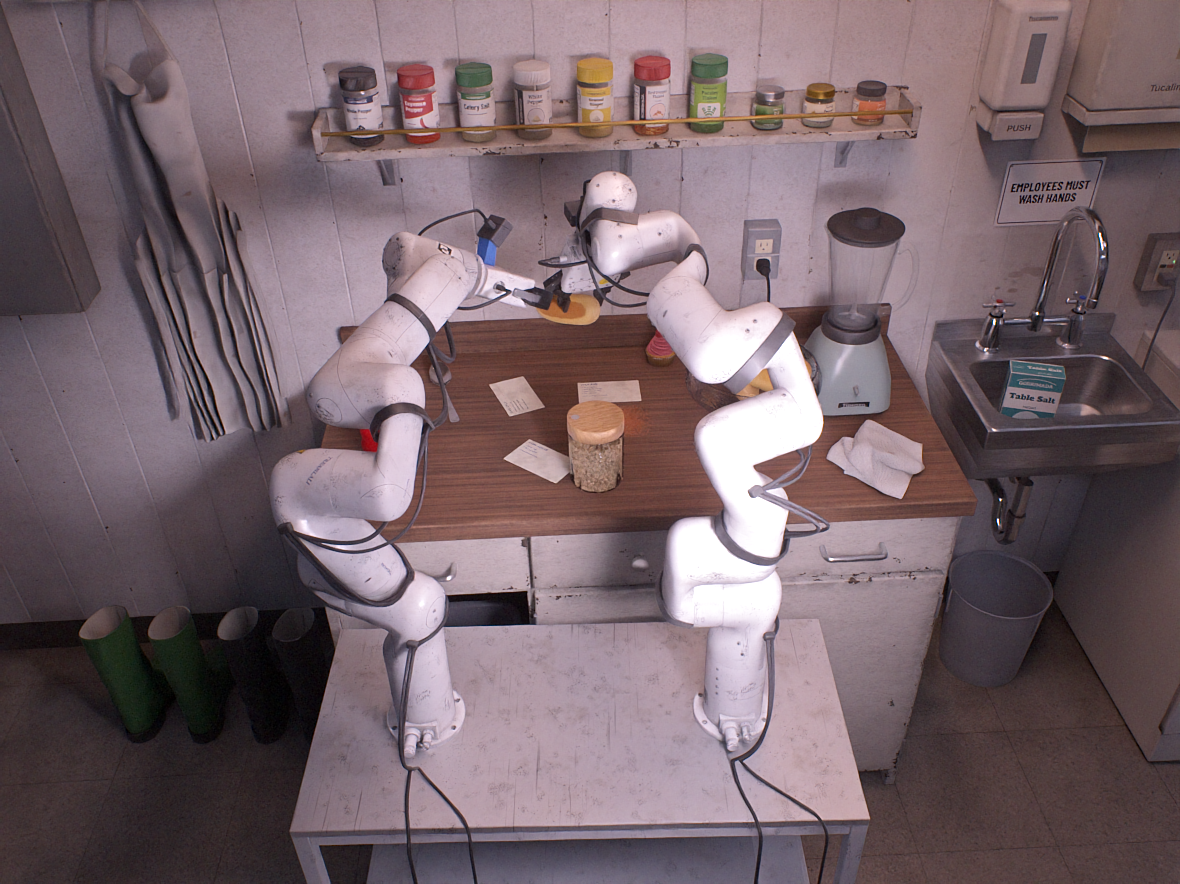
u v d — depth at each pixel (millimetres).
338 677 1743
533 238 2116
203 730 2474
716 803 1531
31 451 2378
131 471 2426
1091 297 1977
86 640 2280
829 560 1848
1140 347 2331
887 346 2229
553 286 1669
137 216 2049
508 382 2146
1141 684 2392
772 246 2098
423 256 1503
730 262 2170
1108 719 2499
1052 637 2713
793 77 1944
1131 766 2391
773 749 1606
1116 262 2214
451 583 1892
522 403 2082
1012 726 2488
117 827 2323
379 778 1579
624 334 2236
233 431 2330
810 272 2193
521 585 1903
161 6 1819
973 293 2243
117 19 1828
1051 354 2239
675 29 1881
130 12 1822
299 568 1415
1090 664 2636
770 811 1518
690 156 2027
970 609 2454
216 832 2306
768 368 1347
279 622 2336
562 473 1894
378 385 1242
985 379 2253
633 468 1903
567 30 1874
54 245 1959
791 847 2002
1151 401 2089
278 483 1253
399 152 1888
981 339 2251
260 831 2305
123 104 1855
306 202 2047
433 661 1539
